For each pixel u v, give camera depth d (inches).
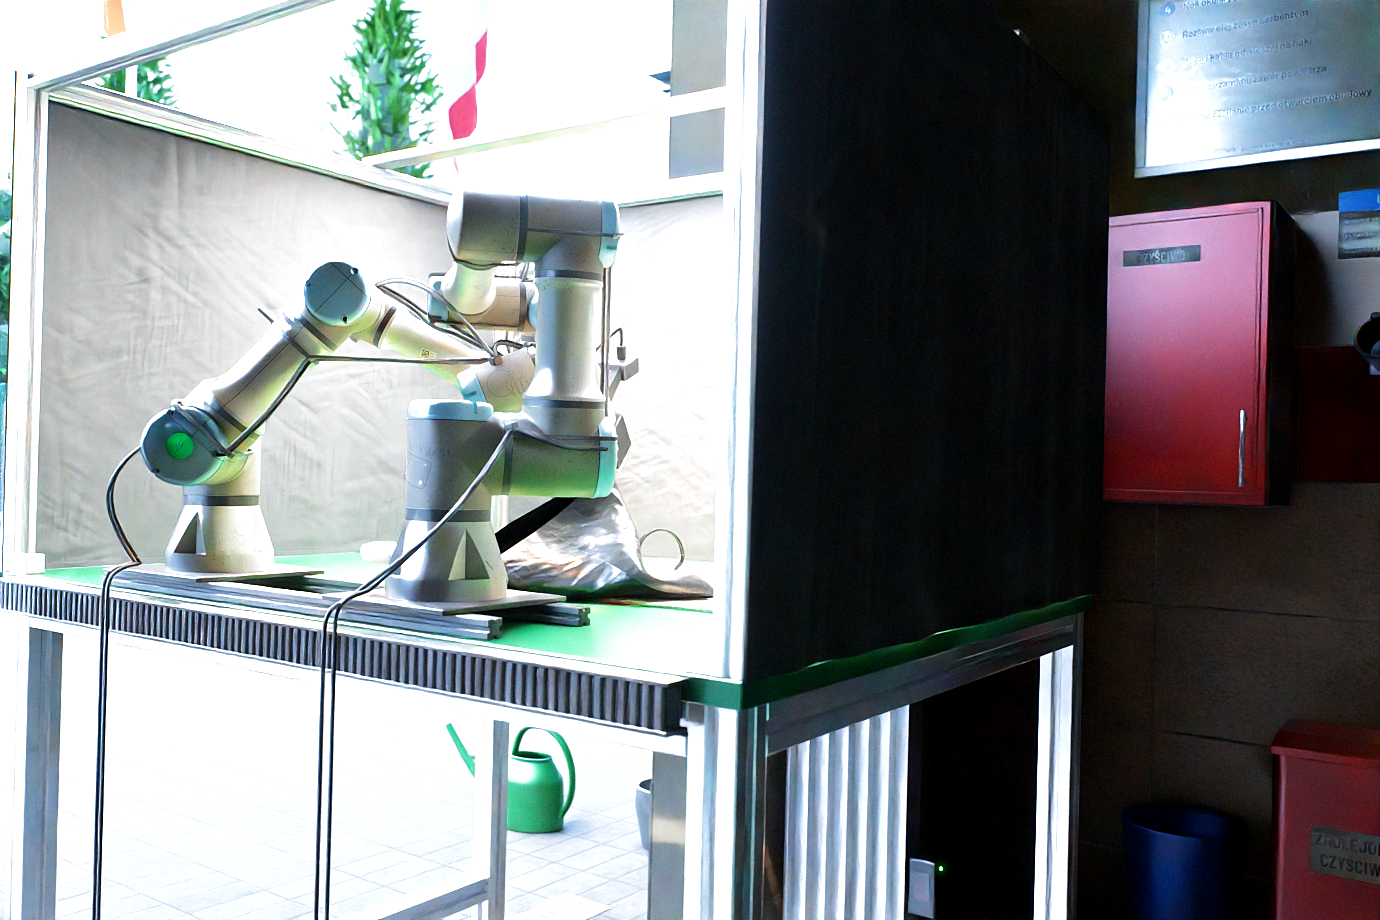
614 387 58.75
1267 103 104.59
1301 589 102.37
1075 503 63.83
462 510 47.46
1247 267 95.65
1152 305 99.97
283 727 179.22
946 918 108.98
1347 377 100.60
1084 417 65.44
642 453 87.16
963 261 50.13
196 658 53.87
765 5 36.81
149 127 70.43
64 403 66.59
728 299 37.00
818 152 39.34
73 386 67.03
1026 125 56.49
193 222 72.83
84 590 57.04
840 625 41.32
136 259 69.96
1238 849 97.87
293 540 79.37
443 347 57.48
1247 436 95.41
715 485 83.34
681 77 101.44
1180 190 109.03
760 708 38.15
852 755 93.36
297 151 77.63
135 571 56.05
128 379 69.74
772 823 95.99
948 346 49.25
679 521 85.38
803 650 39.15
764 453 36.78
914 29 45.23
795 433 38.23
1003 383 54.03
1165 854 98.03
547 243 48.15
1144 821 106.32
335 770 155.21
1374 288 99.55
